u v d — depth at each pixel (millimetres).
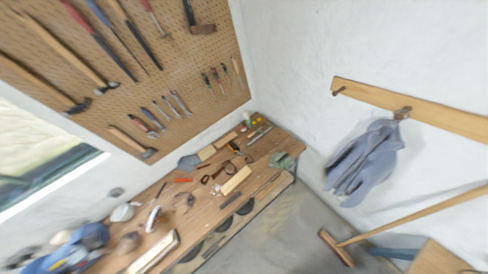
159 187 1145
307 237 1398
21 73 504
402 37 396
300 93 852
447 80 377
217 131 1296
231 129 1362
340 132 779
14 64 489
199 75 903
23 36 489
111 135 806
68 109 650
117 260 878
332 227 1399
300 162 1439
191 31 726
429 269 640
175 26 704
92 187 928
